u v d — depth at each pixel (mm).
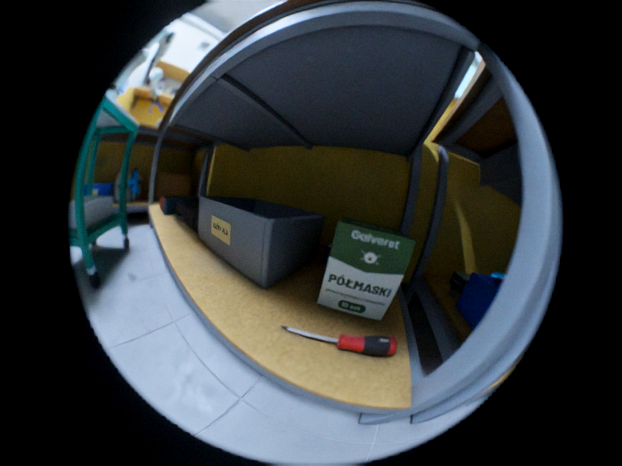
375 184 633
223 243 340
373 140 429
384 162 603
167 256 254
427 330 357
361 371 121
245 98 253
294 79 200
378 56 103
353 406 71
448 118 274
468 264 449
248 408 89
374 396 76
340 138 483
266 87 226
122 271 195
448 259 505
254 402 110
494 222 360
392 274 222
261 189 901
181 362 118
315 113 338
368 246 232
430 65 74
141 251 384
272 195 867
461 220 466
